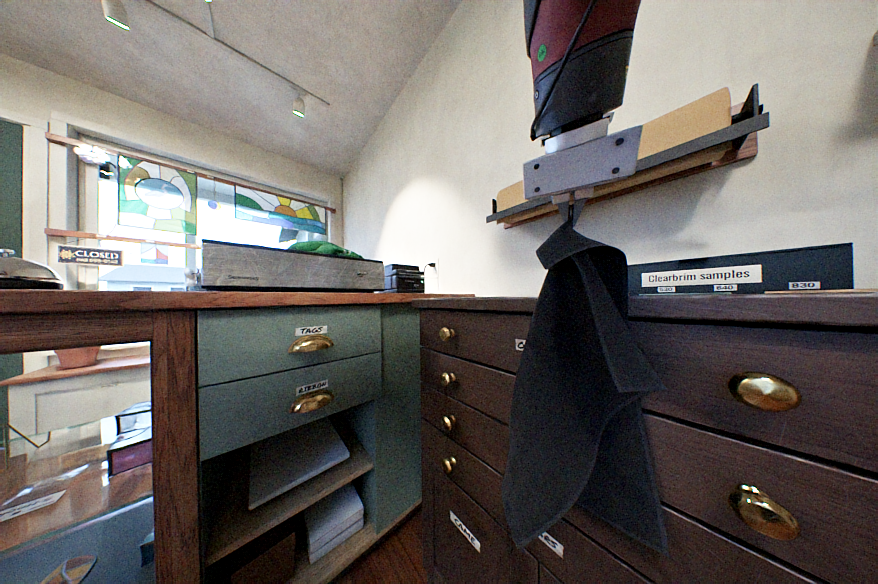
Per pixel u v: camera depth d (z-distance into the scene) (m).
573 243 0.243
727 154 0.420
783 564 0.174
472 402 0.436
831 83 0.346
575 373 0.262
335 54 1.208
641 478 0.235
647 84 0.518
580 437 0.242
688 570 0.212
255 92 1.422
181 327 0.370
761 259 0.280
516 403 0.291
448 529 0.506
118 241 1.392
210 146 1.726
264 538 0.529
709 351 0.203
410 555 0.670
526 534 0.249
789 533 0.155
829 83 0.347
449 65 1.065
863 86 0.326
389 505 0.673
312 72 1.303
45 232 1.212
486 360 0.408
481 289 0.922
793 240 0.375
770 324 0.378
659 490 0.229
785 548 0.171
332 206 2.370
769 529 0.161
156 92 1.405
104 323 0.317
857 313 0.143
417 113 1.287
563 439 0.242
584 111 0.192
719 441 0.198
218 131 1.746
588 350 0.266
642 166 0.409
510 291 0.814
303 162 2.164
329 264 0.540
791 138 0.375
